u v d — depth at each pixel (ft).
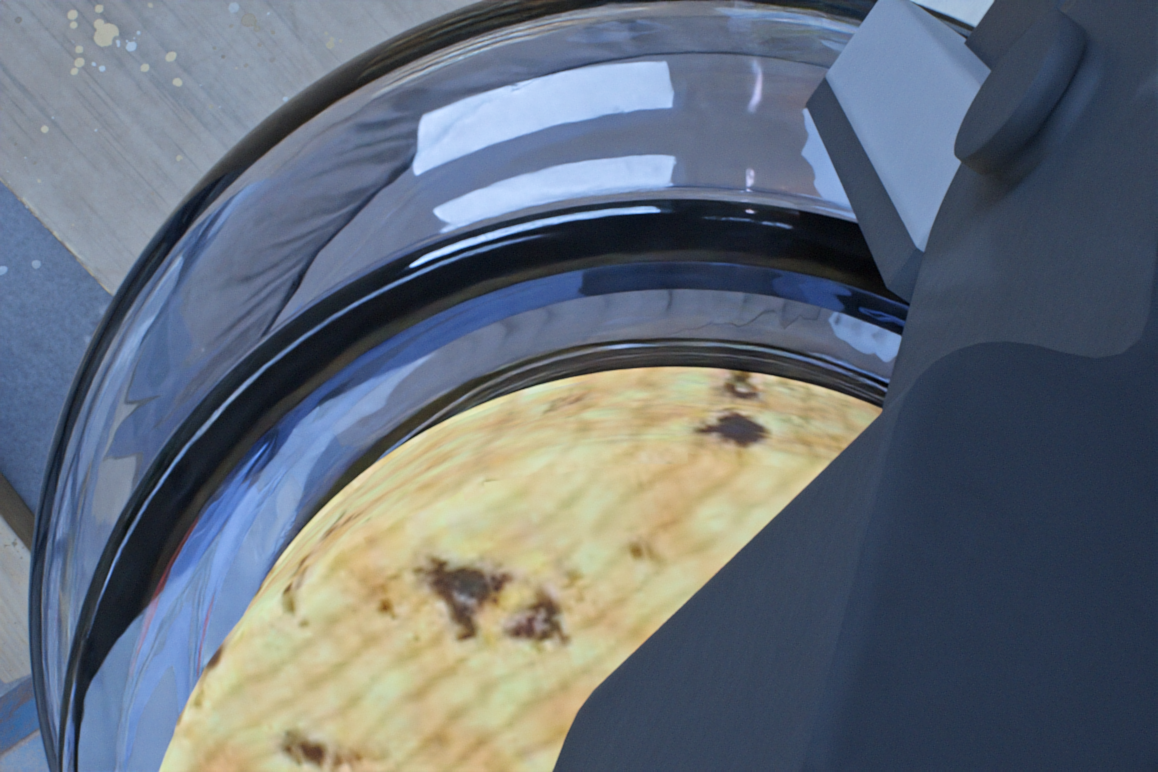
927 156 0.239
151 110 1.303
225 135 1.309
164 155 1.318
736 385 0.303
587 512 0.265
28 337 4.553
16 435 4.686
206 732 0.275
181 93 1.296
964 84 0.243
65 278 4.473
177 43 1.279
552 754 0.272
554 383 0.311
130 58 1.286
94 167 1.325
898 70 0.280
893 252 0.229
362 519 0.276
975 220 0.195
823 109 0.311
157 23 1.273
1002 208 0.190
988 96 0.195
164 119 1.306
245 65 1.284
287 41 1.275
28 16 1.274
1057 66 0.184
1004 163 0.188
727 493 0.264
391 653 0.271
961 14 0.917
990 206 0.193
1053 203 0.177
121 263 1.359
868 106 0.284
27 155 1.323
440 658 0.270
